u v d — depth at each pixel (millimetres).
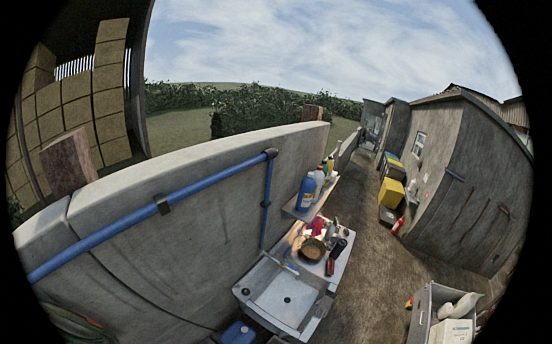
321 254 1097
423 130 2371
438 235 1424
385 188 2916
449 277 910
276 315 805
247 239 680
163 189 275
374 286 1384
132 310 209
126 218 191
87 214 129
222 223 485
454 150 1063
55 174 87
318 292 982
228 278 669
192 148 391
